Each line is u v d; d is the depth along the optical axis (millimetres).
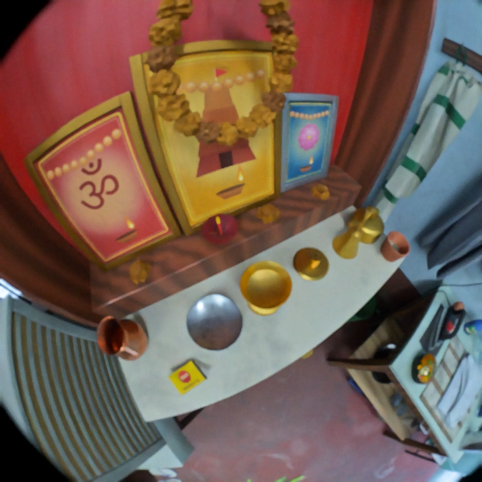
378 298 1074
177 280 260
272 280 263
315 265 323
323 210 365
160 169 190
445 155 424
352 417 702
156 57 75
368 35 166
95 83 85
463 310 363
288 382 905
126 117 130
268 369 226
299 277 325
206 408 748
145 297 242
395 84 199
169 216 244
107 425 135
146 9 51
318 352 1033
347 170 417
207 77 150
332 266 342
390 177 643
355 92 282
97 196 162
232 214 305
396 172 570
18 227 66
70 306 135
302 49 175
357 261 350
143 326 244
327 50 186
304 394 849
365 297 302
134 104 131
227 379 212
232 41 125
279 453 552
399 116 232
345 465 414
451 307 438
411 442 290
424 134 415
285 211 327
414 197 637
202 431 627
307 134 297
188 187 234
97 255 203
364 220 291
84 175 136
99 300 195
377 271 337
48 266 115
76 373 174
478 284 364
